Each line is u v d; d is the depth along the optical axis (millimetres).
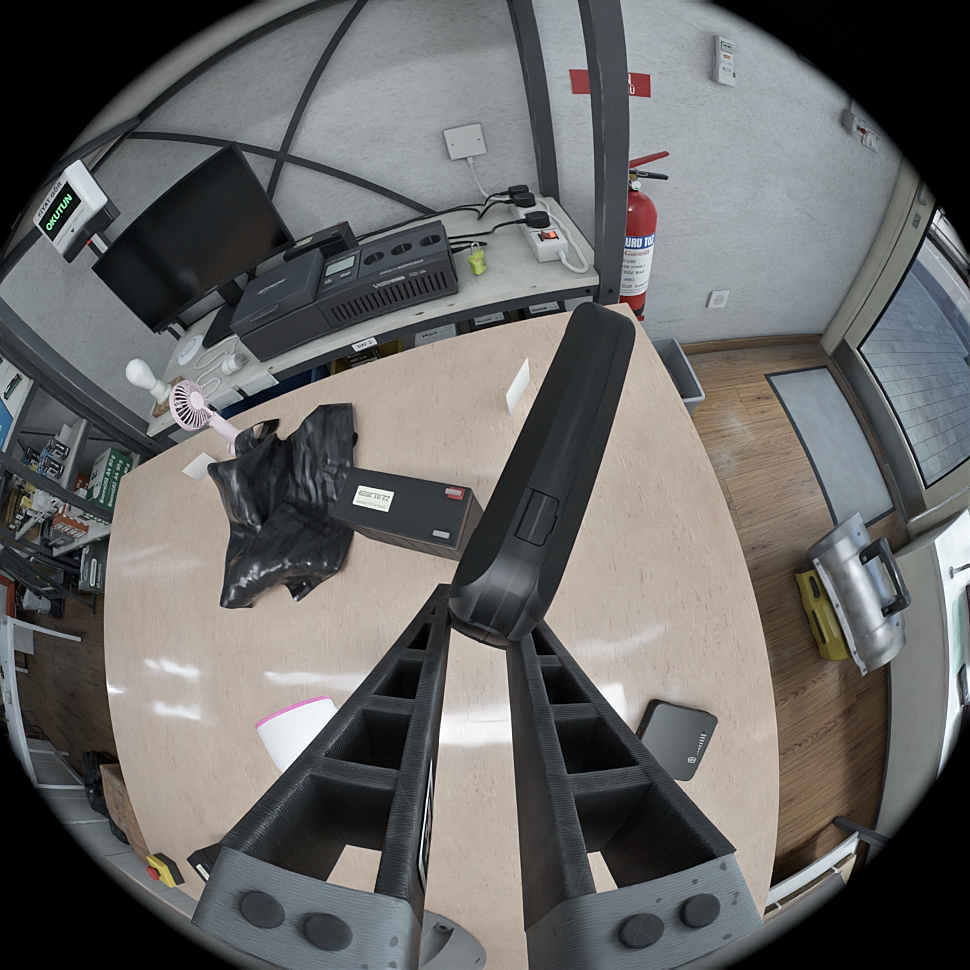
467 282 596
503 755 354
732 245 854
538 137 543
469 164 633
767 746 285
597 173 383
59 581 1316
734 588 374
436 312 589
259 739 397
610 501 445
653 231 700
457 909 262
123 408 588
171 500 600
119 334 734
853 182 440
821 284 938
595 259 541
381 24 258
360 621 444
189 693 438
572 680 57
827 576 766
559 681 62
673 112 470
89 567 1184
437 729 56
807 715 775
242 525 495
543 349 550
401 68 378
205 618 485
